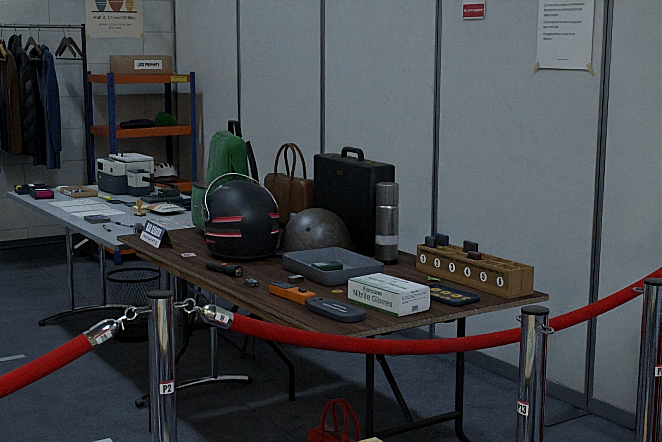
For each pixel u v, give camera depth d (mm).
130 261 6599
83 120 6721
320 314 2579
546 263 4028
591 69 3717
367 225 3274
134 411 3895
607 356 3793
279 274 3029
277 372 4364
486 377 4304
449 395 4081
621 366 3737
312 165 5540
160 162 7087
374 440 1707
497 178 4232
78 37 6614
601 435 3665
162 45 6958
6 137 6120
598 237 3769
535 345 1745
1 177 6470
